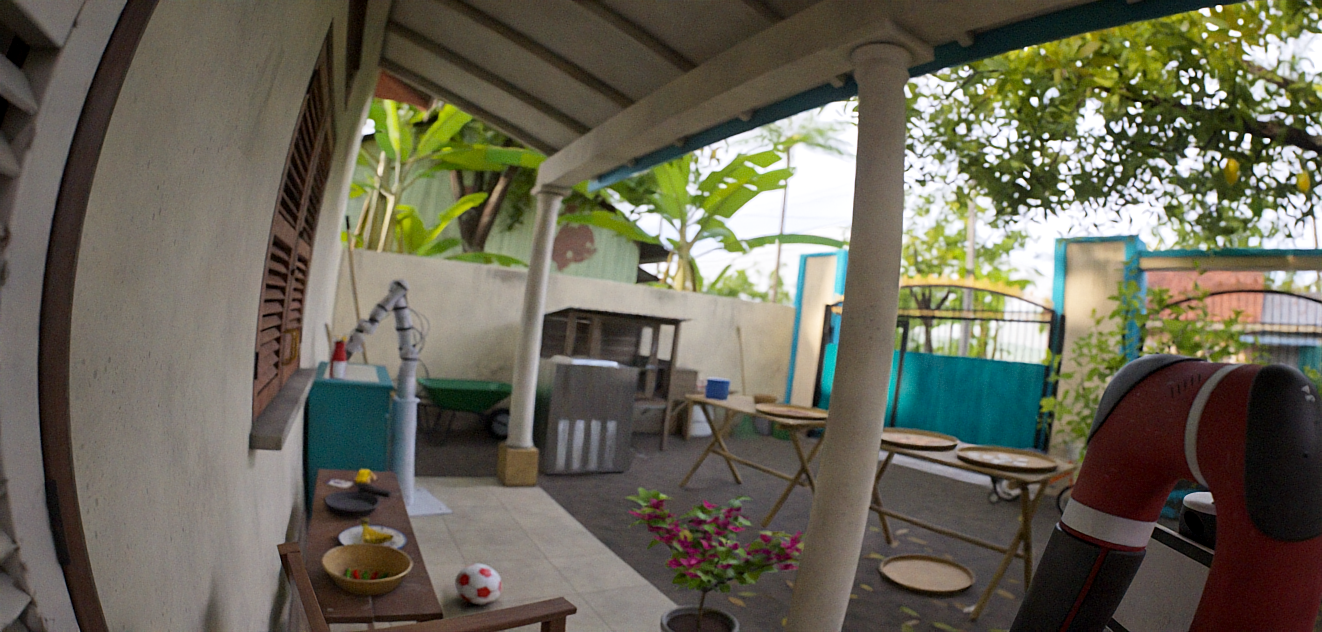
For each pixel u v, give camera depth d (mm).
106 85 235
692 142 3057
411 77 3317
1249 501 213
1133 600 449
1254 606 192
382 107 6063
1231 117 1666
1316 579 174
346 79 1705
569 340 4772
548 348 5448
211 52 411
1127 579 343
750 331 6892
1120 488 358
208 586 559
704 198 7705
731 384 6775
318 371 2555
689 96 2156
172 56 323
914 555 2803
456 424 5087
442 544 2455
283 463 1551
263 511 1111
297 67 862
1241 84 1560
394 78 4018
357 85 2242
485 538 2630
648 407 5215
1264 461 211
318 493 1818
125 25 228
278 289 1432
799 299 7248
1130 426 352
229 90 515
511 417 3665
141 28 252
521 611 990
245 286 861
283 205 1468
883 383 1339
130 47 248
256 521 1006
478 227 7907
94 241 274
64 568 210
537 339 3703
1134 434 346
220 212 618
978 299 14588
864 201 1369
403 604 1185
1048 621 365
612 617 1992
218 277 664
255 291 962
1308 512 184
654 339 5213
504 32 2496
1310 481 188
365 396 2424
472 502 3150
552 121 3315
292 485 1797
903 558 2793
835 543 1315
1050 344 4315
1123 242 3895
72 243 243
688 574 1383
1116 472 364
